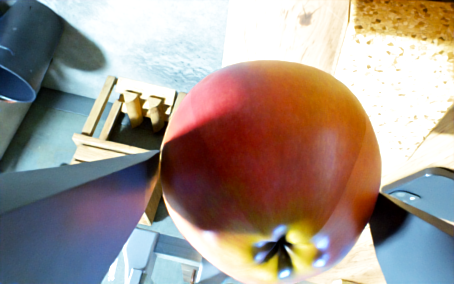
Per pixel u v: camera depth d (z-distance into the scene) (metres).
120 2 1.405
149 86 1.852
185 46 1.548
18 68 1.351
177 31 1.478
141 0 1.373
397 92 0.187
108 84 1.834
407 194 0.331
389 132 0.219
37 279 0.060
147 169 0.098
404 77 0.176
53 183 0.064
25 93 1.543
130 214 0.094
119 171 0.081
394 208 0.098
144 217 1.785
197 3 1.329
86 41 1.660
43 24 1.472
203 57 1.585
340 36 0.192
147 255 0.580
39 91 2.095
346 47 0.169
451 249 0.076
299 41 0.209
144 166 0.095
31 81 1.401
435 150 0.277
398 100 0.192
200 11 1.359
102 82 1.936
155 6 1.385
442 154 0.280
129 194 0.090
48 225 0.059
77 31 1.611
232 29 0.212
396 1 0.169
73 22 1.564
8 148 1.928
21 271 0.055
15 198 0.054
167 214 1.842
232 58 0.234
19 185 0.060
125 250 0.581
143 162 0.094
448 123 0.246
